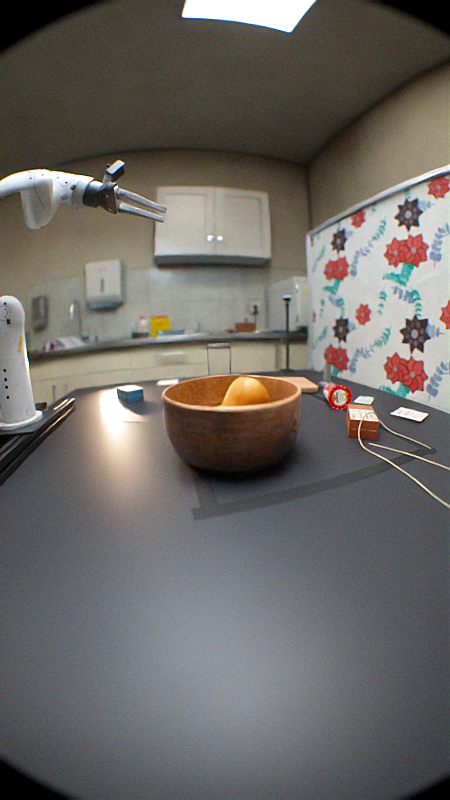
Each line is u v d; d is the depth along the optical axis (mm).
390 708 65
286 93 856
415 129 649
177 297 1963
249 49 442
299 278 1622
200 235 1648
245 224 1700
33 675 73
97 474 384
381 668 101
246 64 584
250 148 1609
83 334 1832
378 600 163
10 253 1413
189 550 243
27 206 294
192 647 138
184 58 490
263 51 455
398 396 827
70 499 311
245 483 369
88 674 96
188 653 132
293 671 115
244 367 1667
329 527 268
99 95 643
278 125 1252
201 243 1669
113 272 1657
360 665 109
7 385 435
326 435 528
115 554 227
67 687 78
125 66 446
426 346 688
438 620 122
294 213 1988
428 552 200
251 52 469
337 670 110
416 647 107
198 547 248
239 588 197
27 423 475
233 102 983
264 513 302
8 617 114
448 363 612
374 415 512
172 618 163
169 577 206
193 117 1131
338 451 454
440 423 553
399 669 94
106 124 986
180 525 281
